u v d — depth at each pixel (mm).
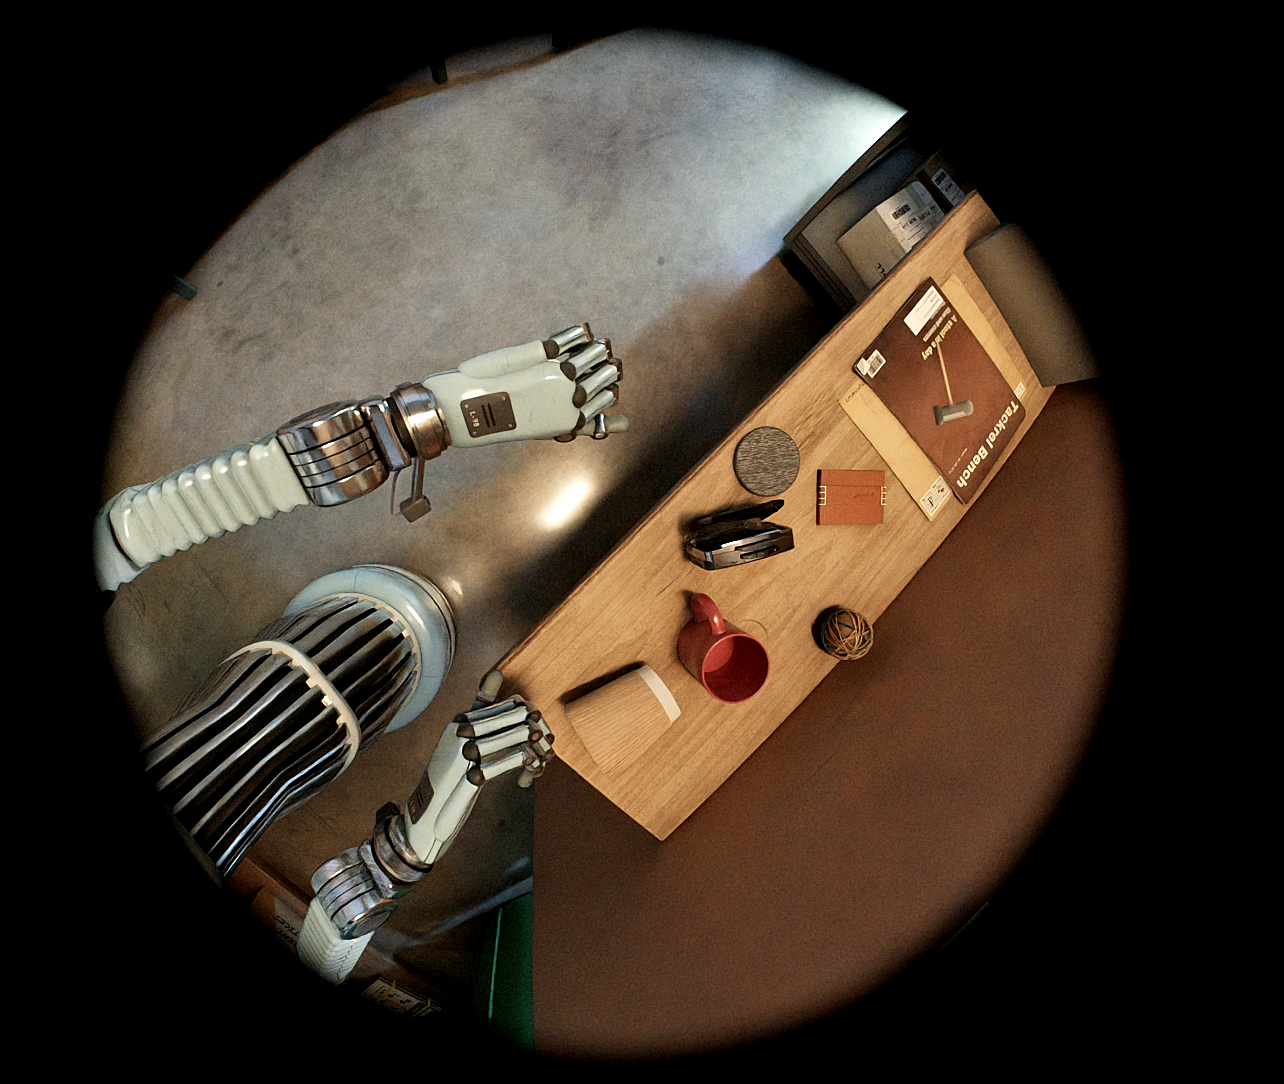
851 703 556
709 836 559
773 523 561
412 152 1276
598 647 571
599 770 585
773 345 1502
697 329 1460
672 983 423
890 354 587
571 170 1356
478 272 1344
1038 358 618
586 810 812
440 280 1330
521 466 1413
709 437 1495
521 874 1524
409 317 1326
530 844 1519
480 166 1313
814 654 618
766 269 1478
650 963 463
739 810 558
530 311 1378
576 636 566
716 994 381
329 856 1417
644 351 1440
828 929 362
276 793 572
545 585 1454
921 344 593
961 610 526
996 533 566
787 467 577
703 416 1486
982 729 398
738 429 573
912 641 553
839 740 527
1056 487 529
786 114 1442
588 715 498
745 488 577
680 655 573
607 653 574
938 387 602
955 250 605
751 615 598
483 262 1344
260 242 1229
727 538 544
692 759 603
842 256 1327
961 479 620
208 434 1259
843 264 1330
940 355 599
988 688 424
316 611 944
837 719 554
